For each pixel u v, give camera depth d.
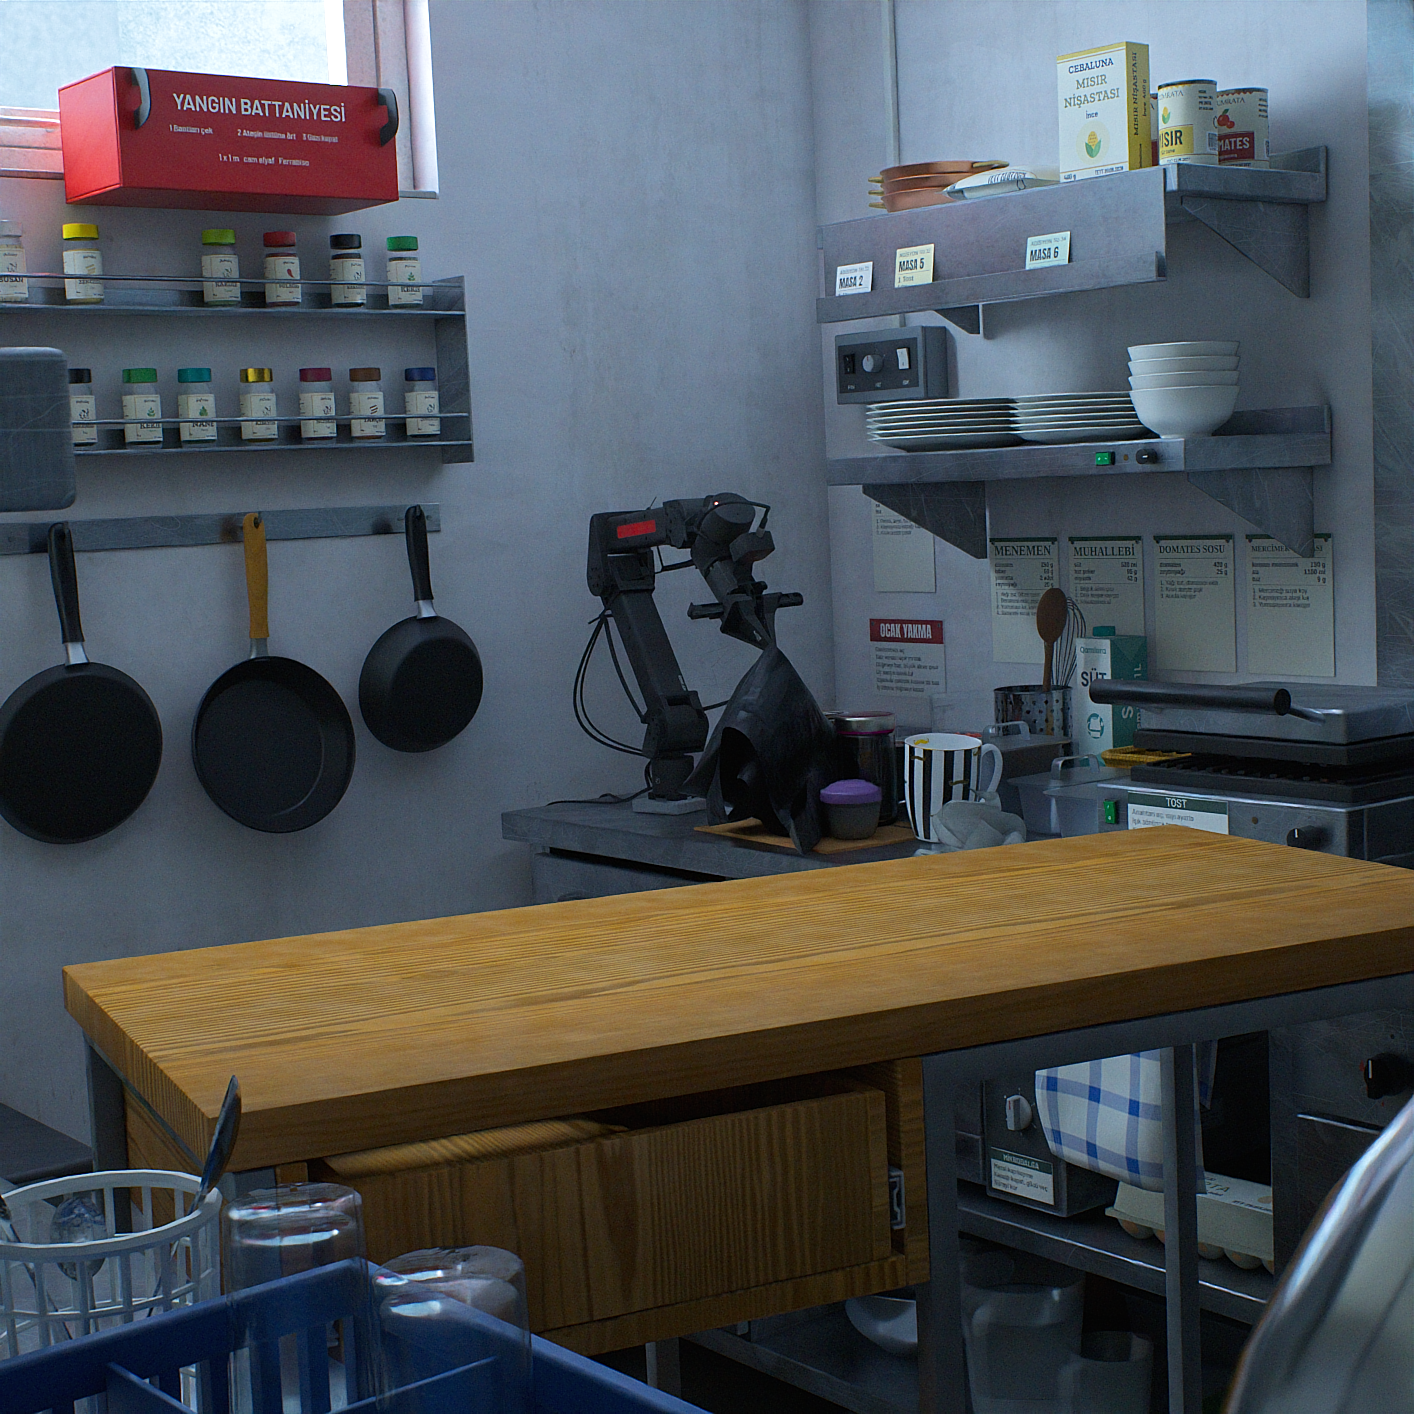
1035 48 3.284
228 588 3.059
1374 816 2.314
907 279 3.094
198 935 3.056
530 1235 1.375
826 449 3.718
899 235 3.107
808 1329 3.033
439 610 3.268
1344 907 1.735
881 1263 1.484
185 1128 1.350
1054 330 3.307
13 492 0.415
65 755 2.869
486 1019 1.495
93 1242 0.994
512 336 3.324
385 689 3.130
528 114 3.323
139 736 2.928
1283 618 3.036
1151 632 3.220
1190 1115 2.181
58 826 2.884
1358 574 2.941
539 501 3.368
